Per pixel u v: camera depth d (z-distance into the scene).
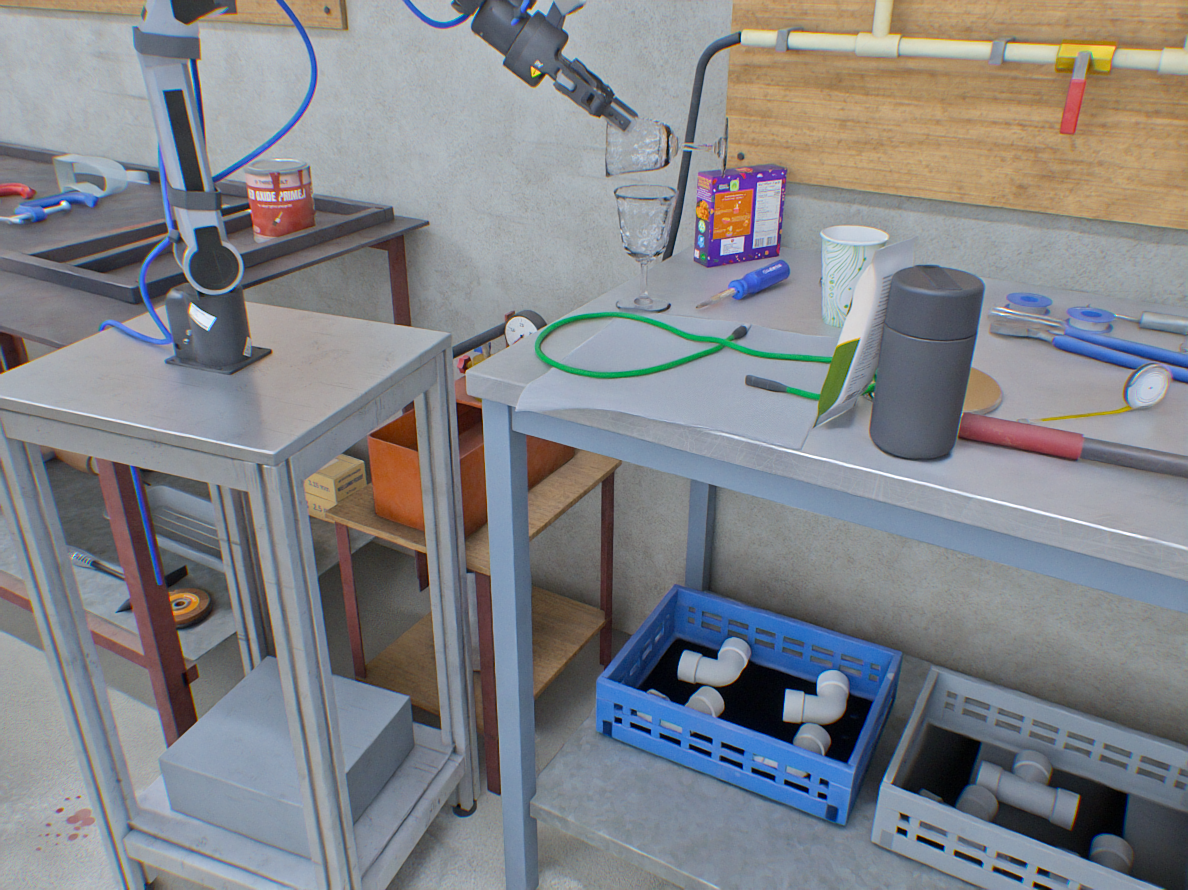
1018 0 1.256
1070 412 1.016
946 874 1.298
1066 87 1.267
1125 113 1.246
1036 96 1.287
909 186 1.409
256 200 1.685
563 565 2.074
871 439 0.958
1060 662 1.603
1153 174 1.257
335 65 1.860
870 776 1.447
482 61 1.700
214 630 1.731
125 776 1.400
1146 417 1.007
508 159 1.751
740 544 1.827
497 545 1.204
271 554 1.048
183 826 1.421
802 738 1.437
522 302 1.859
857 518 0.950
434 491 1.363
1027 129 1.307
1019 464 0.915
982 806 1.330
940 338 0.859
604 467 1.728
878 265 0.883
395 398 1.184
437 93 1.771
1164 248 1.302
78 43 2.188
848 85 1.397
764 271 1.340
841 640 1.556
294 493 1.030
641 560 1.962
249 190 1.689
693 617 1.686
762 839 1.345
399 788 1.487
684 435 0.990
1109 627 1.540
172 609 1.755
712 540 1.856
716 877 1.290
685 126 1.564
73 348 1.224
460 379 1.695
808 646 1.597
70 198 1.944
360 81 1.846
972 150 1.350
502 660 1.283
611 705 1.468
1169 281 1.314
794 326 1.234
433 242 1.909
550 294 1.820
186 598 1.784
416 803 1.476
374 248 1.991
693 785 1.429
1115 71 1.234
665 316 1.258
